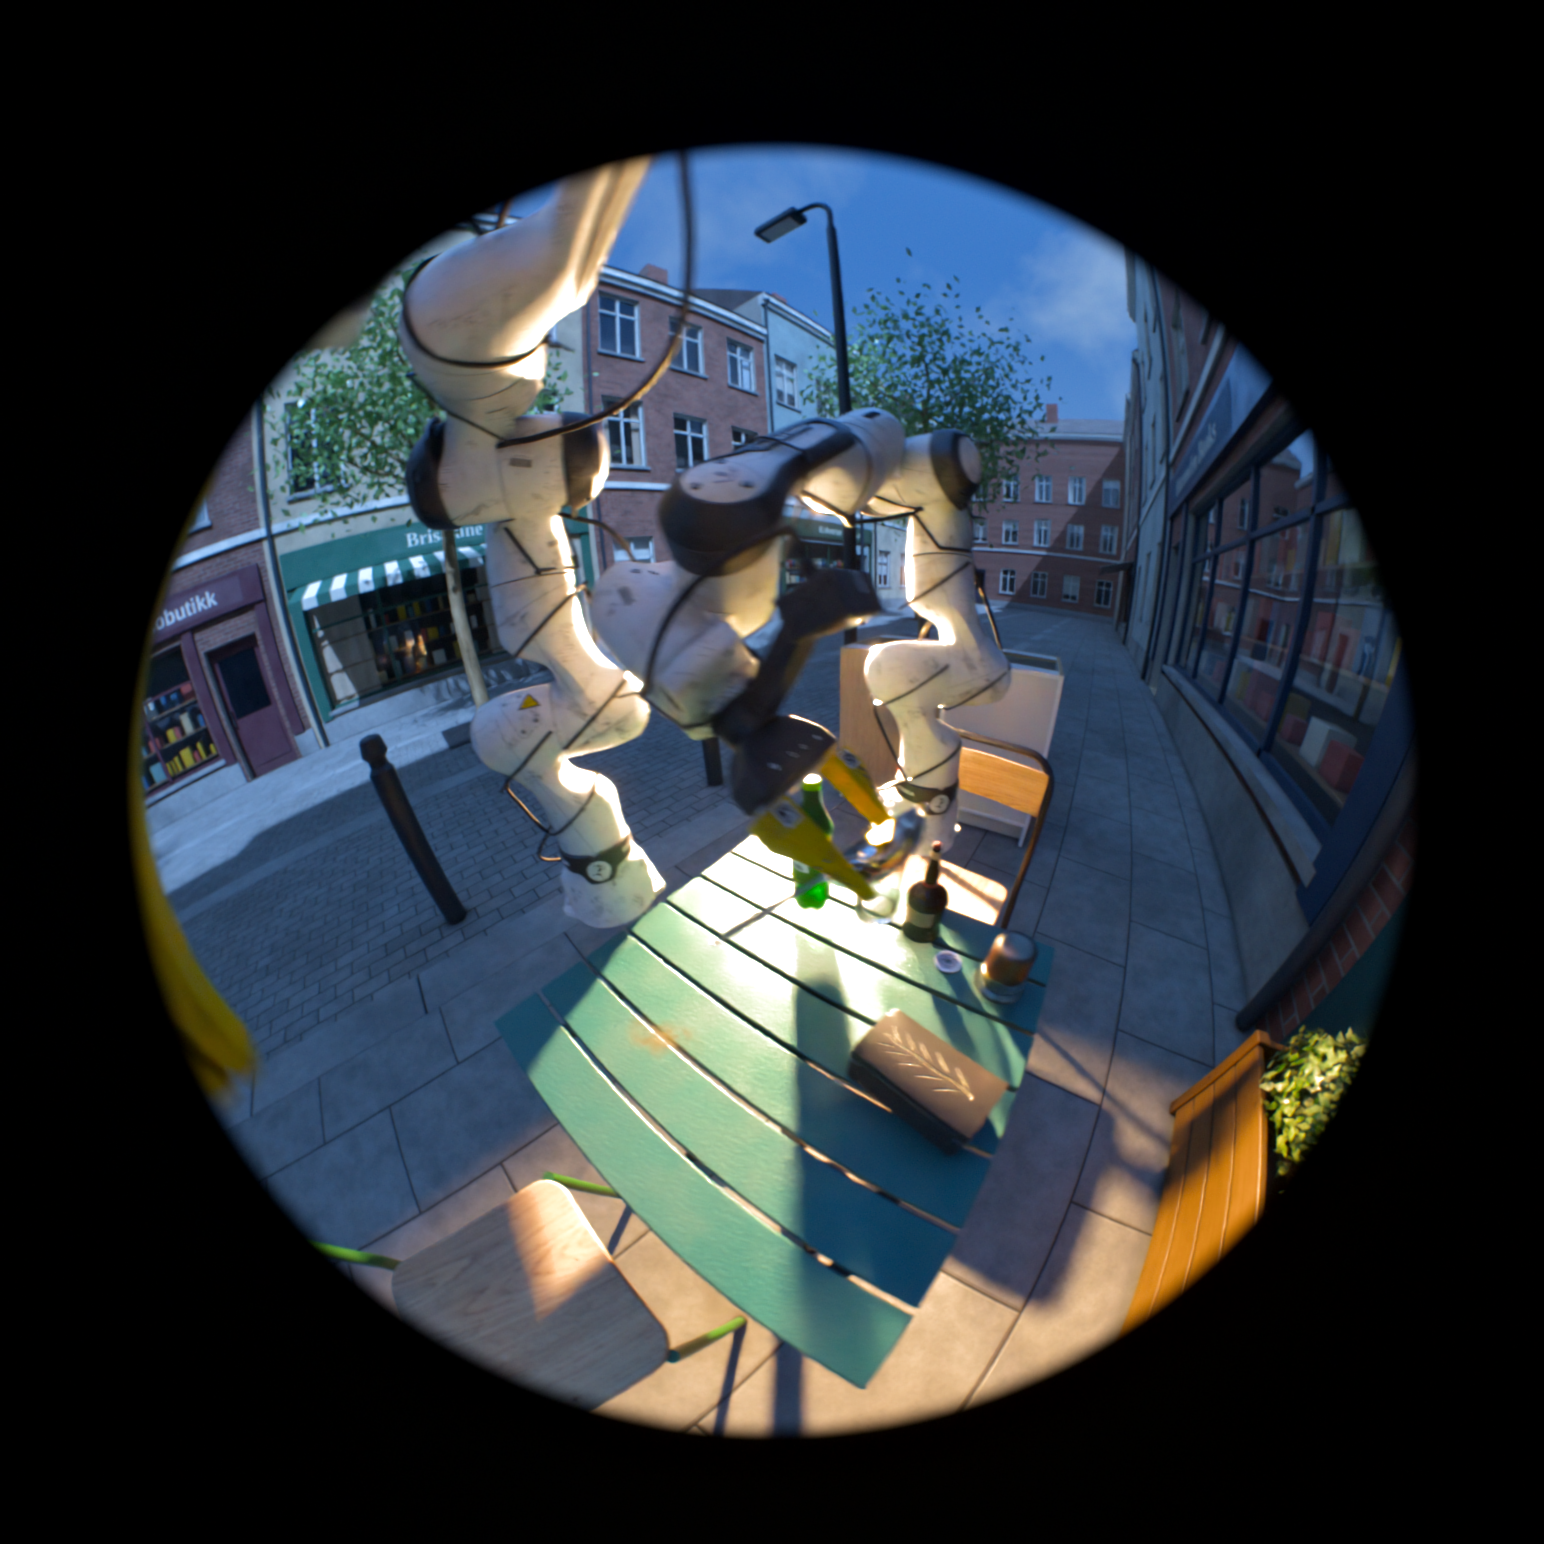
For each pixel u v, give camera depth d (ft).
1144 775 7.996
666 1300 1.582
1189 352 5.841
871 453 1.203
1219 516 7.056
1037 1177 2.134
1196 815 6.294
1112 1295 1.096
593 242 0.306
